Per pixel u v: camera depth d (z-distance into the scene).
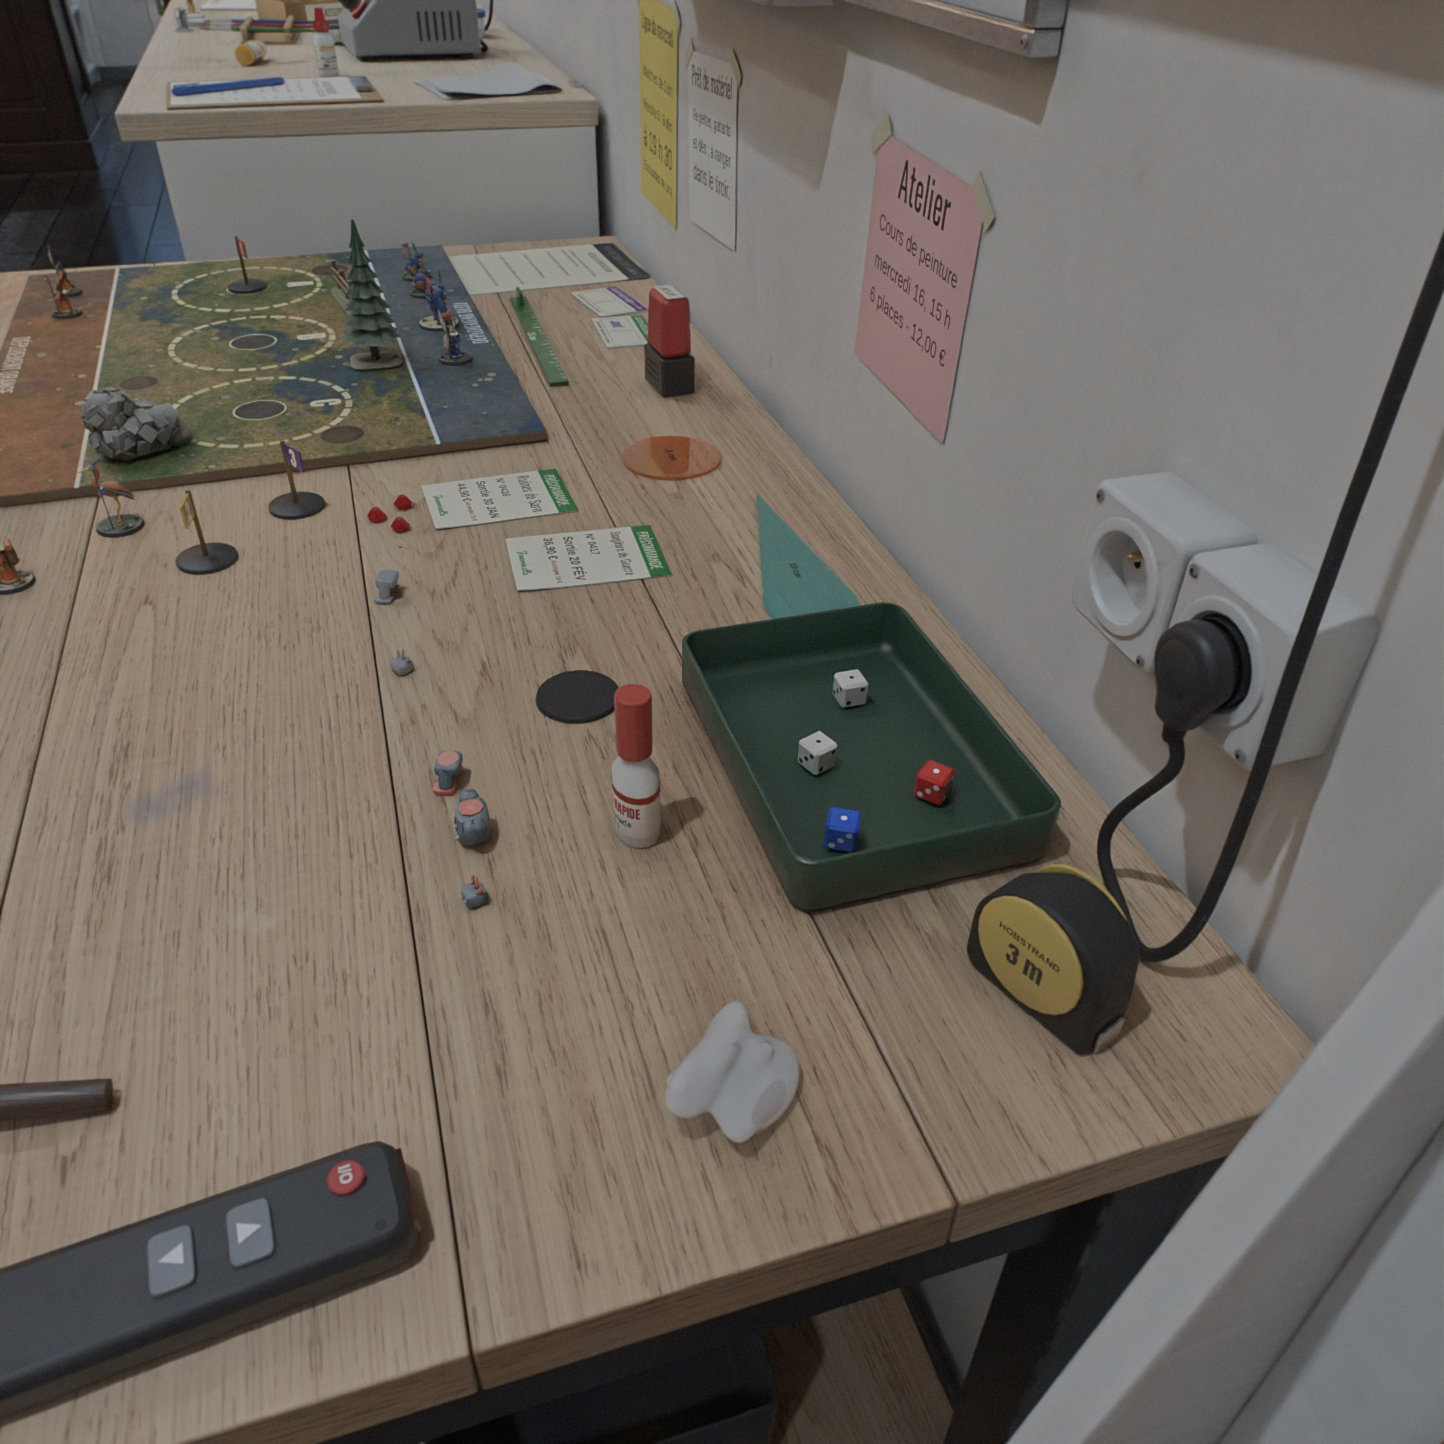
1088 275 0.566
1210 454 0.505
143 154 5.016
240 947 0.516
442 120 1.383
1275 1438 0.333
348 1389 0.372
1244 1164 0.269
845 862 0.523
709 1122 0.452
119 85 6.295
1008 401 0.656
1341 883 0.474
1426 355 0.395
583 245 1.405
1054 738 0.670
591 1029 0.486
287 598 0.749
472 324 1.143
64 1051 0.470
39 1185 0.424
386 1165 0.413
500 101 1.393
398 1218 0.398
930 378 0.737
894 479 0.817
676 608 0.752
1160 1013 0.500
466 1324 0.392
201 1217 0.396
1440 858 0.425
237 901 0.538
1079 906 0.465
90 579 0.762
